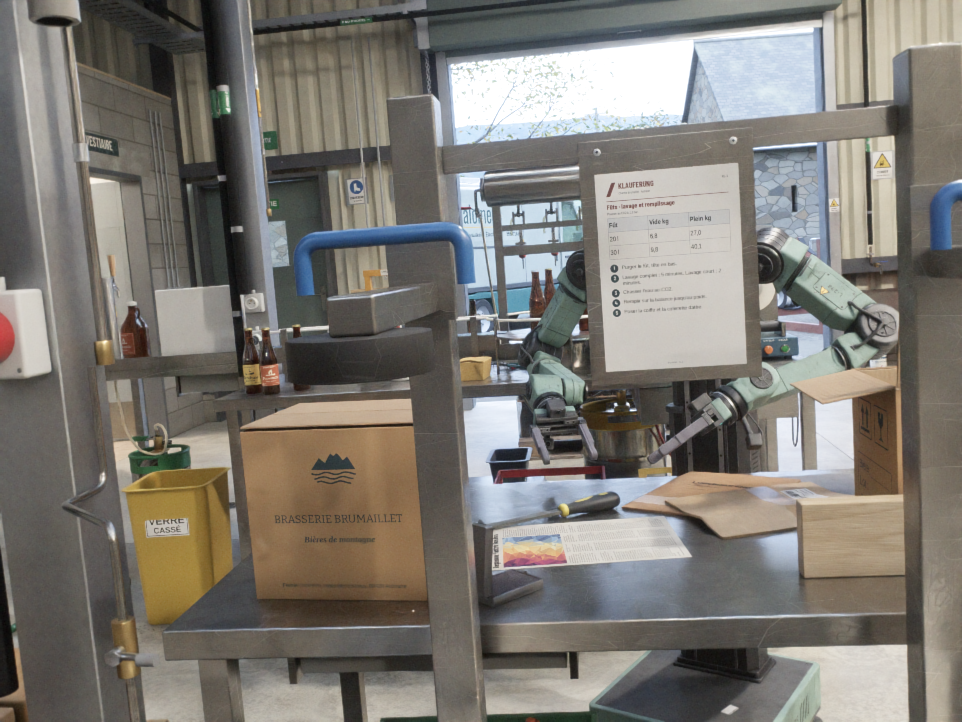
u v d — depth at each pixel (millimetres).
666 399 2878
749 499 1527
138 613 3467
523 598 1182
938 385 906
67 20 1023
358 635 1129
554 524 1500
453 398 964
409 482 1183
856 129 920
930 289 896
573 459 5552
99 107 6638
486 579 1149
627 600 1149
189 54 7880
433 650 999
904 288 926
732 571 1224
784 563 1240
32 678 1109
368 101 7750
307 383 631
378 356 621
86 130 6442
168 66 7796
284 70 7803
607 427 3795
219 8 3514
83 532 1087
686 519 1474
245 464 1231
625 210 949
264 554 1242
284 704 2639
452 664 998
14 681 1128
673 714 1942
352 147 7811
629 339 964
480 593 1152
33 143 1034
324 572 1225
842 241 7454
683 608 1110
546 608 1143
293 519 1226
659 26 7132
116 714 1135
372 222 7905
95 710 1104
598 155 945
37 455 1075
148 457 4011
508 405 7825
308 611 1192
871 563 1166
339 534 1213
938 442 912
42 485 1078
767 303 3163
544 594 1191
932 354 903
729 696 2002
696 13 6976
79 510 989
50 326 1054
